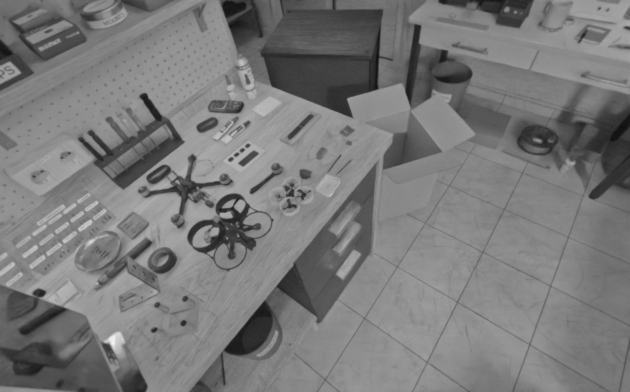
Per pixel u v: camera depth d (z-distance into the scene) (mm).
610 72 1223
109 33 605
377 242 1631
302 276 904
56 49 565
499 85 2087
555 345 1271
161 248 723
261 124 978
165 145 960
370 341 1355
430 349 1311
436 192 1777
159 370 585
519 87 2018
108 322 651
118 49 614
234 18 2762
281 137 914
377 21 1743
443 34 1509
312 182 816
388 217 1686
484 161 1871
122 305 666
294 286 1075
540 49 1290
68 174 780
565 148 1863
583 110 1888
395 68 2502
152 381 575
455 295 1430
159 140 986
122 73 817
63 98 739
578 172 1753
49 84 550
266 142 926
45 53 556
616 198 1632
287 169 853
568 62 1283
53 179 758
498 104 2152
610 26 1292
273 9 2856
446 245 1580
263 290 664
